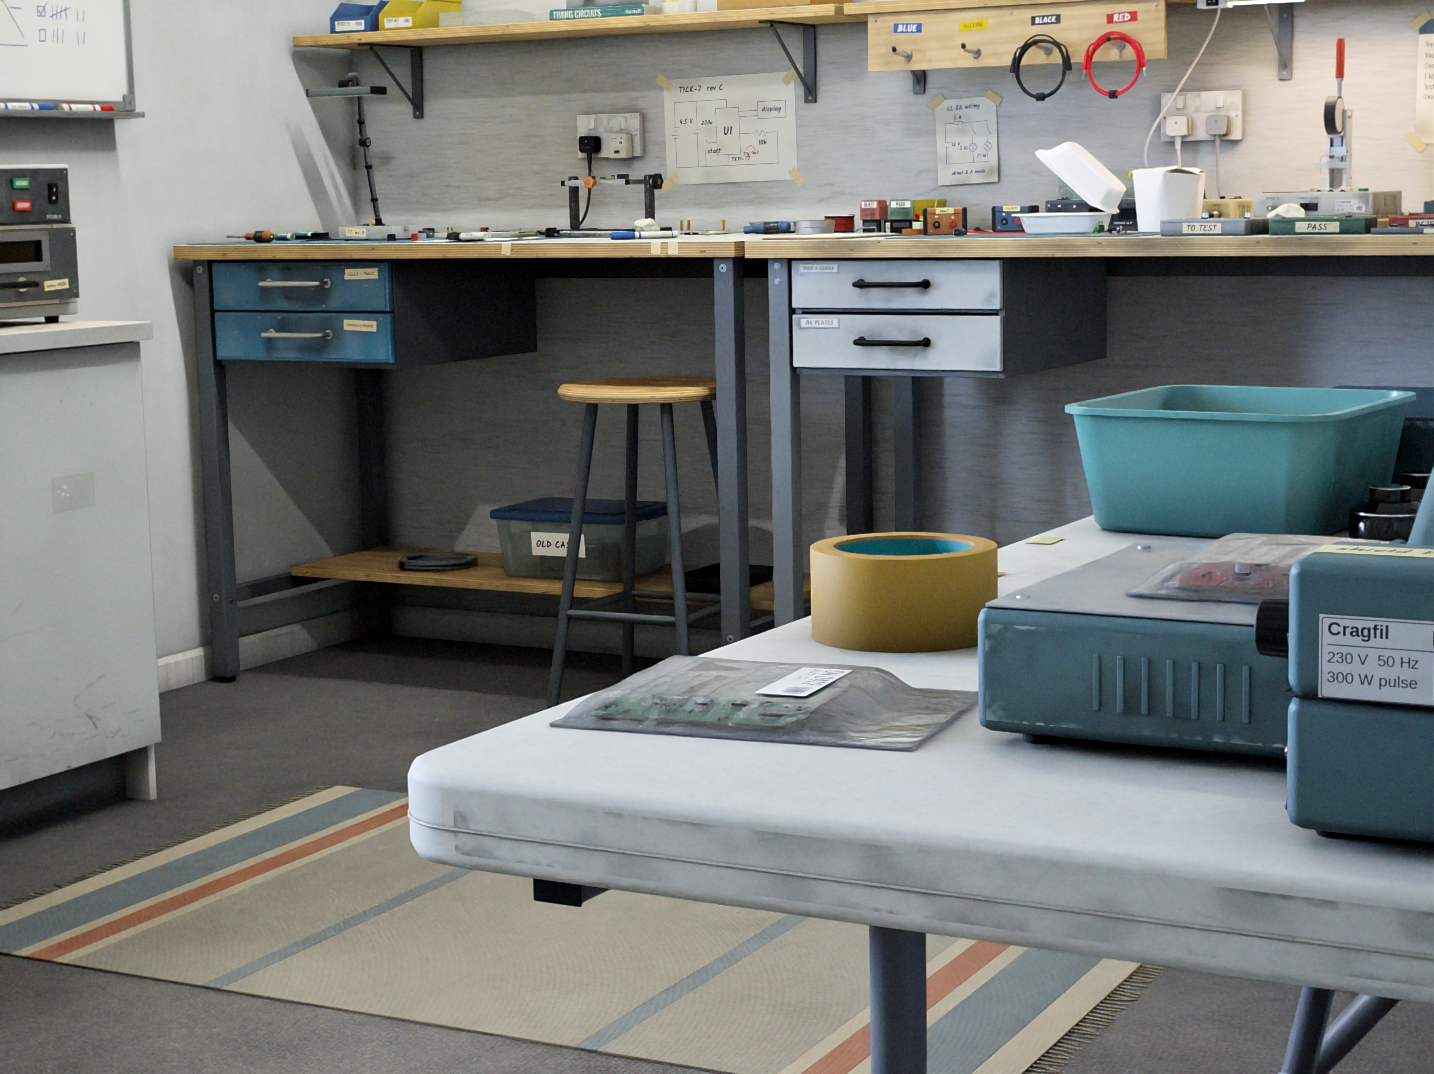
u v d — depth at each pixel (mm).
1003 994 2981
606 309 5131
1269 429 1578
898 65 4509
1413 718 851
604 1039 2854
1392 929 833
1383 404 1639
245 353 4852
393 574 5016
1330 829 872
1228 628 987
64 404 3799
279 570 5240
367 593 5432
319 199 5294
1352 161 4346
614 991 3022
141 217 4817
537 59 5131
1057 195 4619
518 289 5047
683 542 5115
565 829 993
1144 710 1006
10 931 3324
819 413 4922
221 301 4864
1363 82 4318
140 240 4818
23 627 3747
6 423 3695
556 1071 2764
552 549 4891
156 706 4015
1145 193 4103
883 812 940
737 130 4923
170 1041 2889
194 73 4930
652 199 4883
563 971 3103
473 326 4914
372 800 3996
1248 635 982
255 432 5149
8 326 3871
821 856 937
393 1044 2863
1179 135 4449
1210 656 990
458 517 5384
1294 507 1585
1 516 3696
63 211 3930
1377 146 4321
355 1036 2893
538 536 4898
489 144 5217
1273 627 887
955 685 1172
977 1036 2837
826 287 4224
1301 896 847
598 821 985
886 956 1075
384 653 5283
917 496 4775
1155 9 4262
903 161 4762
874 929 1078
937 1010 2929
